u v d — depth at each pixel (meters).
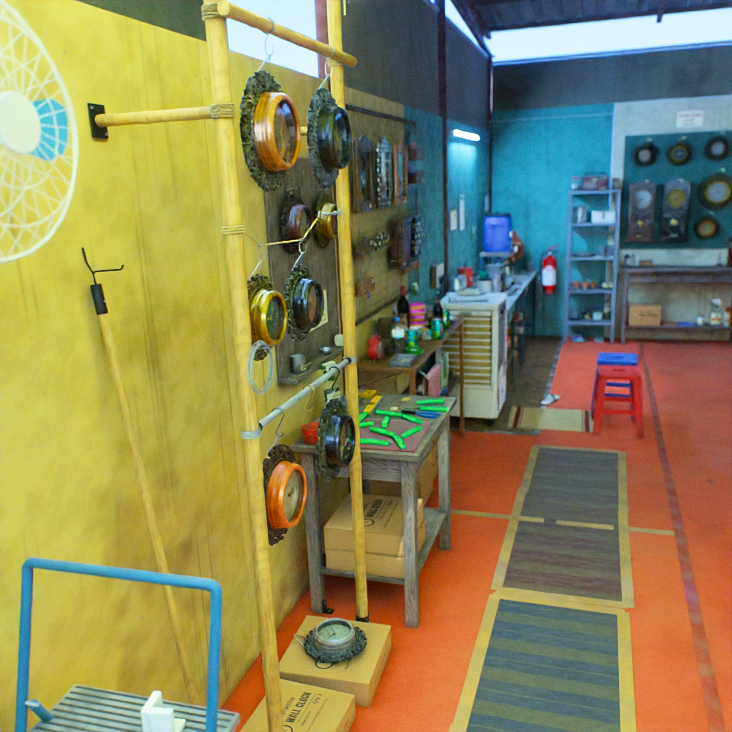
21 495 1.608
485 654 2.758
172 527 2.193
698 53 6.946
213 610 1.333
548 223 7.744
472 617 2.994
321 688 2.479
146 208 2.002
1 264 1.527
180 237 2.168
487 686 2.586
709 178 7.129
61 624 1.748
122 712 1.500
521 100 7.540
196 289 2.266
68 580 1.765
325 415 2.442
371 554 2.946
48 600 1.702
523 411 5.540
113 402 1.900
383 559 2.934
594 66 7.250
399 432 2.956
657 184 7.313
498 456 4.688
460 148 6.222
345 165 2.271
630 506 3.918
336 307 3.434
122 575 1.384
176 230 2.146
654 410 5.444
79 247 1.752
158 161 2.046
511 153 7.677
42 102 1.259
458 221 6.273
